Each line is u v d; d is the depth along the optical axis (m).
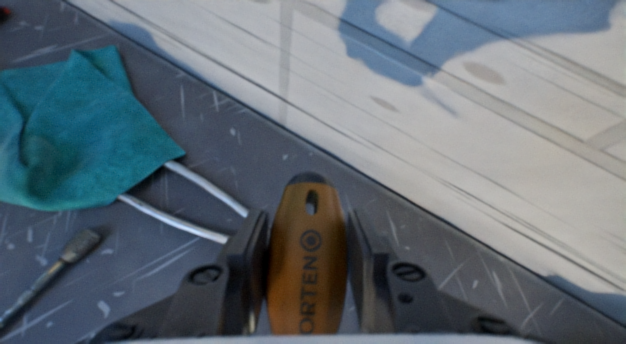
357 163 0.300
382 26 0.167
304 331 0.098
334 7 0.174
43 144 0.251
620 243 0.199
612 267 0.221
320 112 0.265
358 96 0.222
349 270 0.119
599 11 0.114
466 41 0.149
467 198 0.249
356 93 0.221
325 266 0.104
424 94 0.188
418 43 0.163
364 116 0.237
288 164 0.301
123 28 0.342
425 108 0.197
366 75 0.202
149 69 0.332
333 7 0.174
